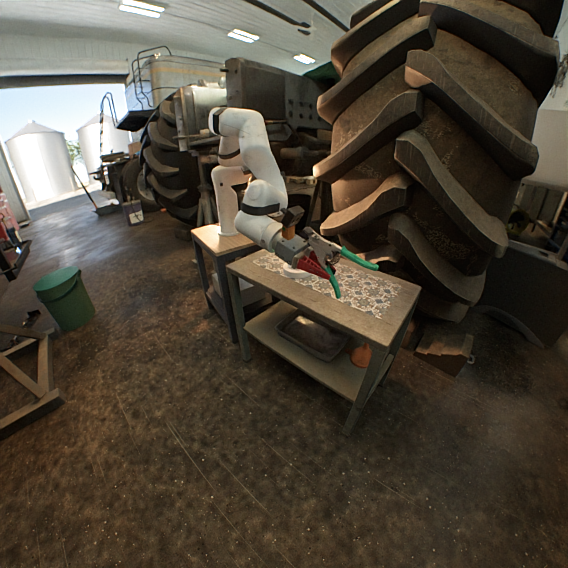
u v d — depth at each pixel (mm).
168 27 5068
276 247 544
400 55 484
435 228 638
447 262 683
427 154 519
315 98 1327
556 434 546
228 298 1009
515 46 306
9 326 814
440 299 874
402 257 777
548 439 542
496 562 320
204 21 5105
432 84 435
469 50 390
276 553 422
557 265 800
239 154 834
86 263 2114
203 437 728
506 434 604
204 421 785
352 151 649
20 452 556
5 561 297
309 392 898
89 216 4518
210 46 6827
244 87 886
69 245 2740
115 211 4559
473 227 510
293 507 528
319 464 642
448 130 482
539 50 276
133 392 873
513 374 818
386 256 799
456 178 522
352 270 745
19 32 3303
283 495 560
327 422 777
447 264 684
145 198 3694
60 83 4632
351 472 608
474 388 803
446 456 596
